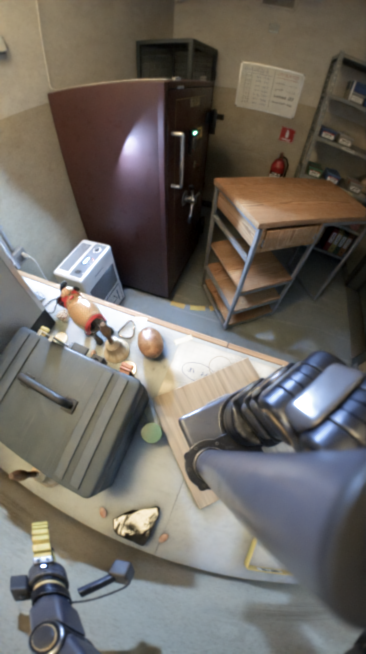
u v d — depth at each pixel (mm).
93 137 872
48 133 851
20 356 456
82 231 1475
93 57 779
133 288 1932
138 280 1759
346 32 760
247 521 77
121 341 650
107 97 693
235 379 617
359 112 1274
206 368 645
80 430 387
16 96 579
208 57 1324
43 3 334
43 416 394
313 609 220
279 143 1834
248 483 91
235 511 96
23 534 254
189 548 384
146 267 1594
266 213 983
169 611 200
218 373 624
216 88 1565
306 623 177
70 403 404
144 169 968
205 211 2683
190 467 331
